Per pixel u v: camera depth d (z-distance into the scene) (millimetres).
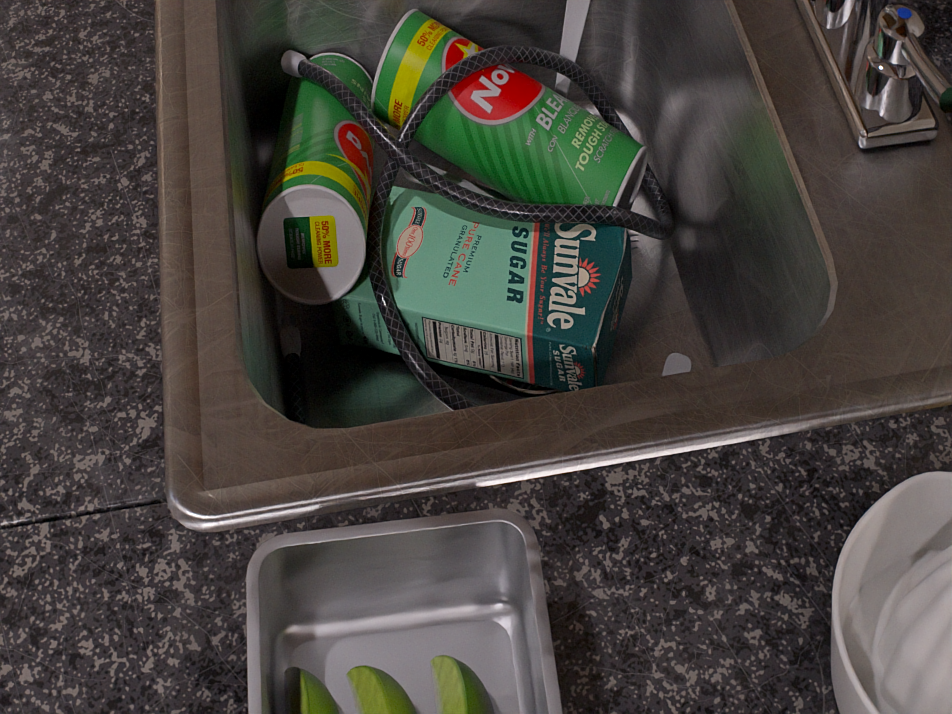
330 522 663
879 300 734
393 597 624
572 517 663
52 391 707
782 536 656
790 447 685
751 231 860
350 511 666
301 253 889
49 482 676
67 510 667
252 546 655
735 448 685
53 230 770
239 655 624
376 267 913
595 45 1058
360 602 624
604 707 608
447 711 594
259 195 973
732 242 895
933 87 731
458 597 630
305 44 1018
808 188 780
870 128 787
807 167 789
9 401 704
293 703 597
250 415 695
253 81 997
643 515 663
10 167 798
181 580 645
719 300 926
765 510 664
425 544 604
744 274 877
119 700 611
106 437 691
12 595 641
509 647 624
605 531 659
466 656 621
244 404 699
